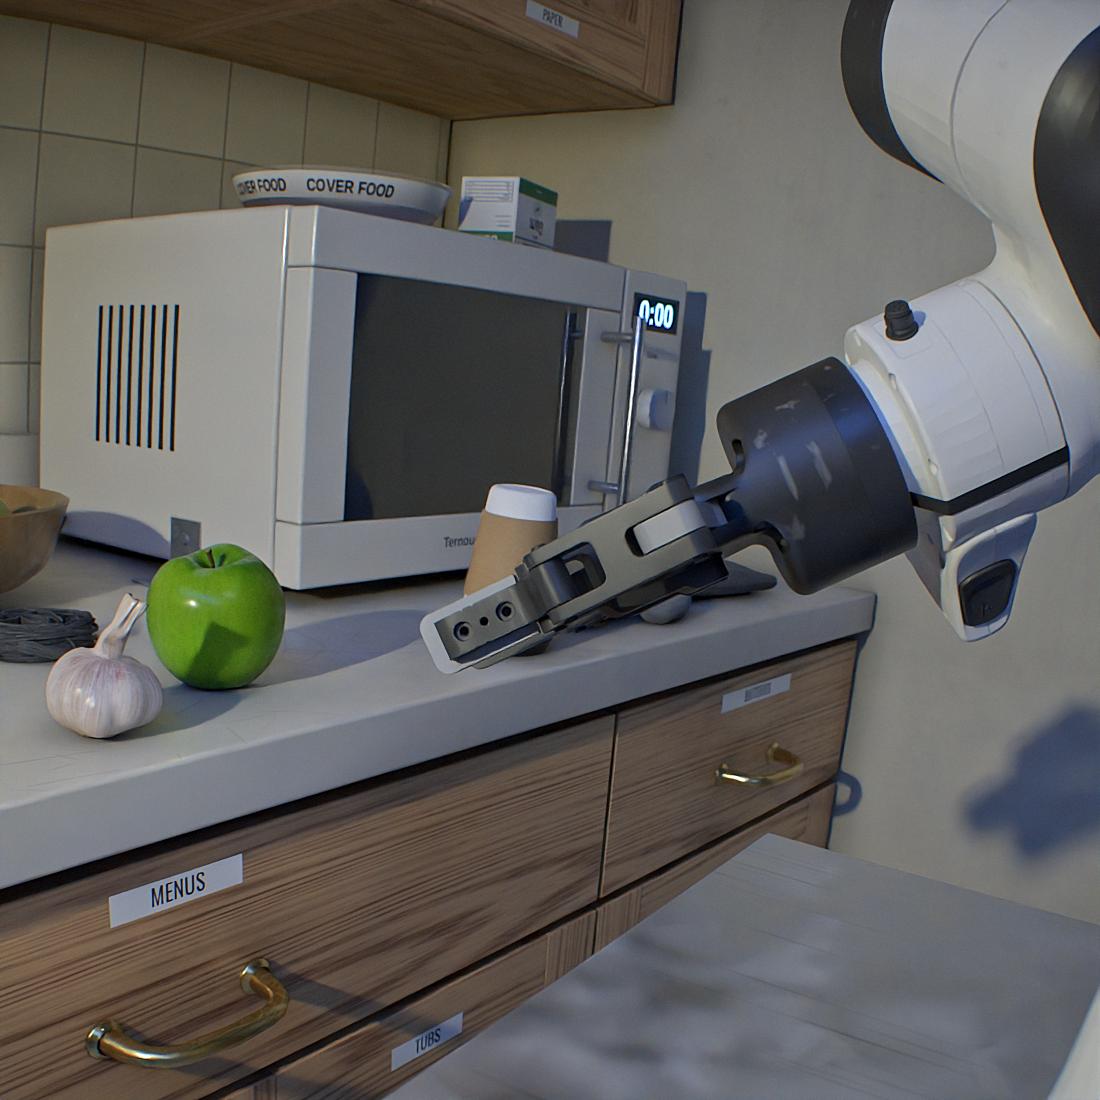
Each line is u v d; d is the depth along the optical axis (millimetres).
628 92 1177
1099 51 294
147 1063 534
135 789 521
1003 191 339
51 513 759
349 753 630
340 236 805
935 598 470
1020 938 359
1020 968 339
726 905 365
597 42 1085
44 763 516
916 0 365
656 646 864
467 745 712
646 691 867
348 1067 709
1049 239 336
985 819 1180
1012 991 325
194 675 631
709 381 1265
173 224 872
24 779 495
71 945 522
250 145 1161
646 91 1167
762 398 402
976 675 1158
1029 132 315
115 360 945
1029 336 371
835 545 399
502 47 1025
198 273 864
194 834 583
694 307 1257
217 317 860
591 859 883
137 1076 572
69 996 527
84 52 976
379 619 860
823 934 351
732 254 1218
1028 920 373
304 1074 677
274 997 596
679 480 364
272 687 666
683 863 1011
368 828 673
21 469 1044
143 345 919
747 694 1028
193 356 884
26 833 478
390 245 845
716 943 340
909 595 1183
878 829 1252
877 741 1234
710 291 1242
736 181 1197
